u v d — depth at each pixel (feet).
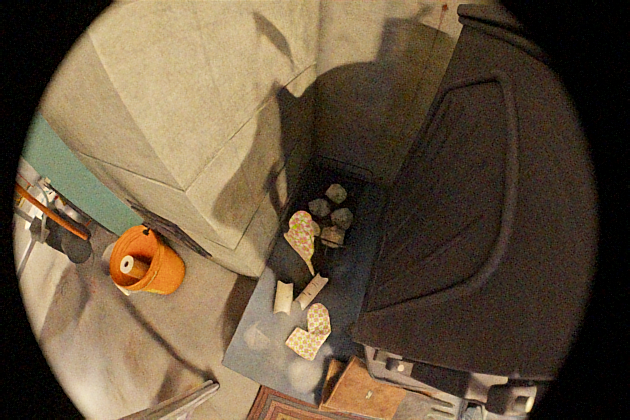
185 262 2.579
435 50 1.031
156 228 1.751
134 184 0.932
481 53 0.432
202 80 0.561
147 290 1.935
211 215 0.929
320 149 2.437
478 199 0.438
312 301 1.851
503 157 0.348
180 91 0.500
